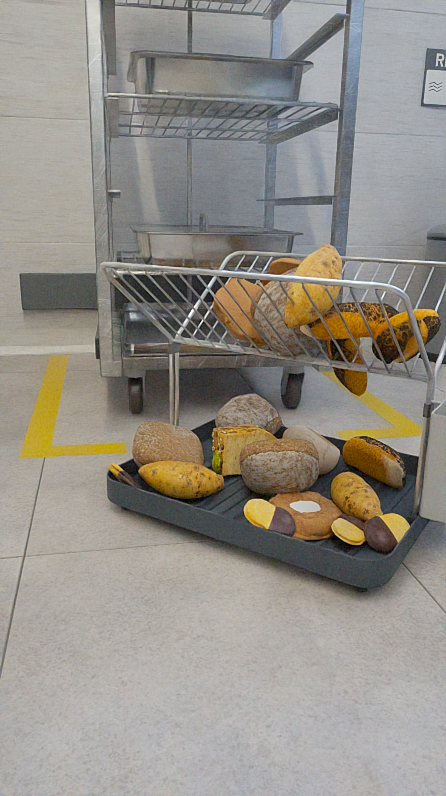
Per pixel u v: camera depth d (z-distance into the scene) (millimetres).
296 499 798
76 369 1603
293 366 1258
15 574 704
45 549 757
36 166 1630
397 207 1856
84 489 920
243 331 780
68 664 567
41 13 1532
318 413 1289
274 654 585
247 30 1634
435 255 1695
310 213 1810
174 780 454
